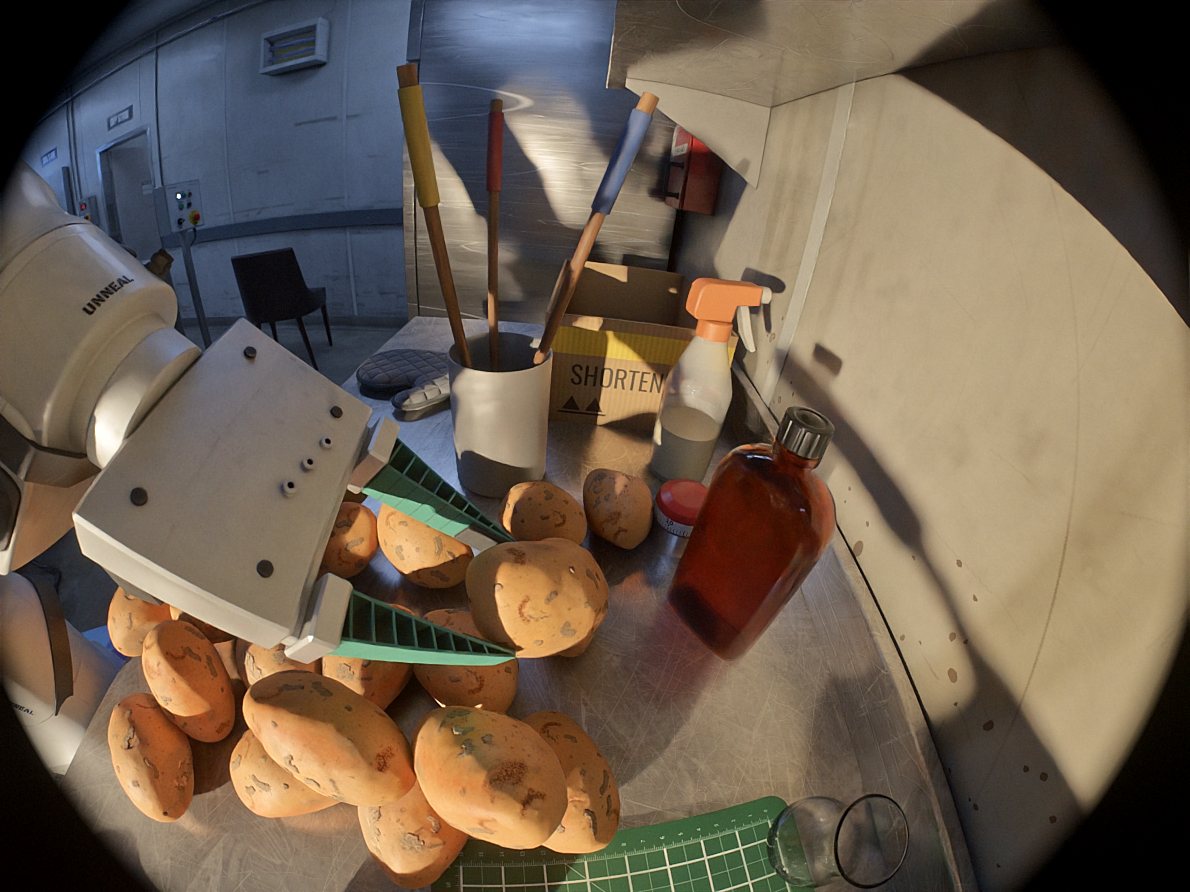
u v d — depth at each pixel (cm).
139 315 9.5
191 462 10.6
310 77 194.1
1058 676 11.1
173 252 257.7
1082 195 10.6
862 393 34.0
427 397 56.2
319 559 14.2
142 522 8.3
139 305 9.2
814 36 22.9
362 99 209.4
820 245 41.3
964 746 15.5
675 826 19.6
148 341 9.5
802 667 30.1
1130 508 9.2
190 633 18.5
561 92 88.6
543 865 17.1
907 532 26.3
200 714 16.5
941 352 24.0
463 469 43.7
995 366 18.9
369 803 13.6
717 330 39.9
